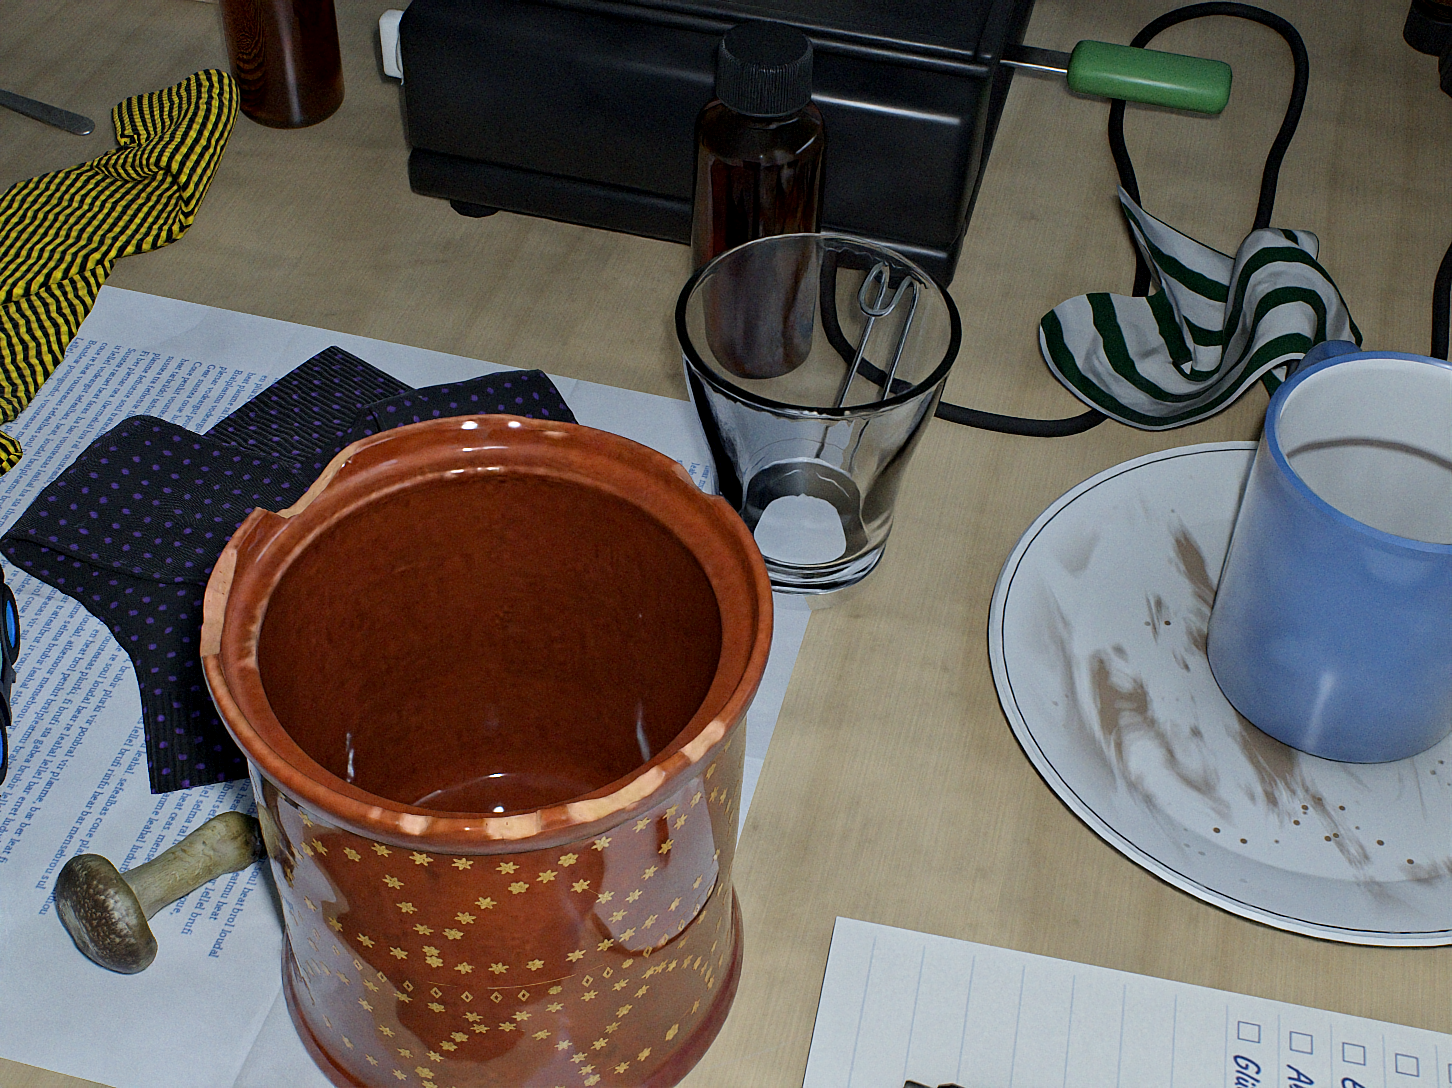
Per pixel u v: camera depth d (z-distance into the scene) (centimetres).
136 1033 51.7
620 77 69.8
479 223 76.9
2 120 80.5
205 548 63.4
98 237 73.7
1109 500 65.1
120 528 63.6
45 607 62.0
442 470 48.4
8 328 70.5
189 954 53.4
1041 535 63.5
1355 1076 51.5
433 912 42.8
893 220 71.1
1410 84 86.2
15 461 66.1
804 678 61.1
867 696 60.7
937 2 71.2
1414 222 79.1
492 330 72.3
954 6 71.1
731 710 42.3
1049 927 55.0
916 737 59.6
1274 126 83.6
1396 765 58.6
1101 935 54.9
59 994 52.4
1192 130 83.1
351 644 50.4
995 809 57.8
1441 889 55.2
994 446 68.9
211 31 85.8
